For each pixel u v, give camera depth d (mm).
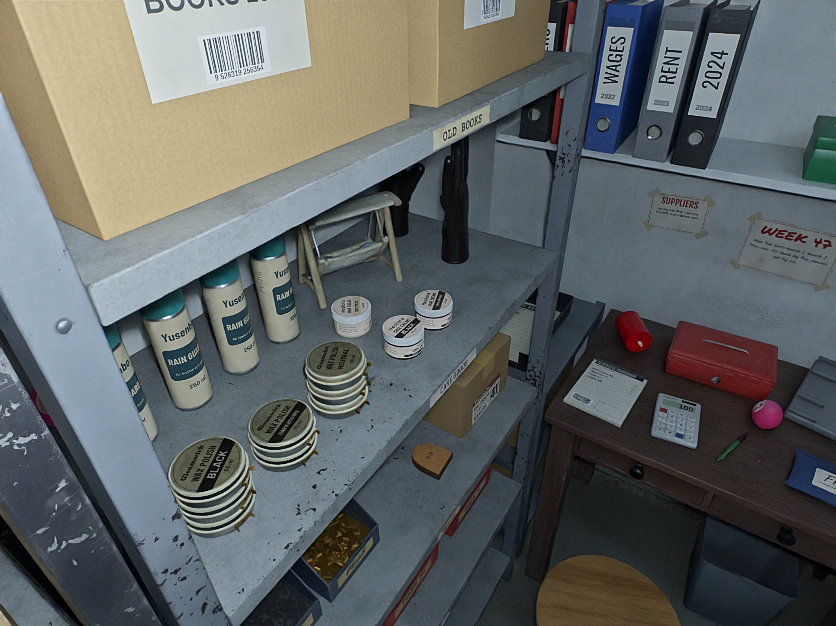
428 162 1390
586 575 1285
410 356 789
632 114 1301
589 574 1287
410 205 1380
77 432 310
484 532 1348
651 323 1649
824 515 1096
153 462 362
